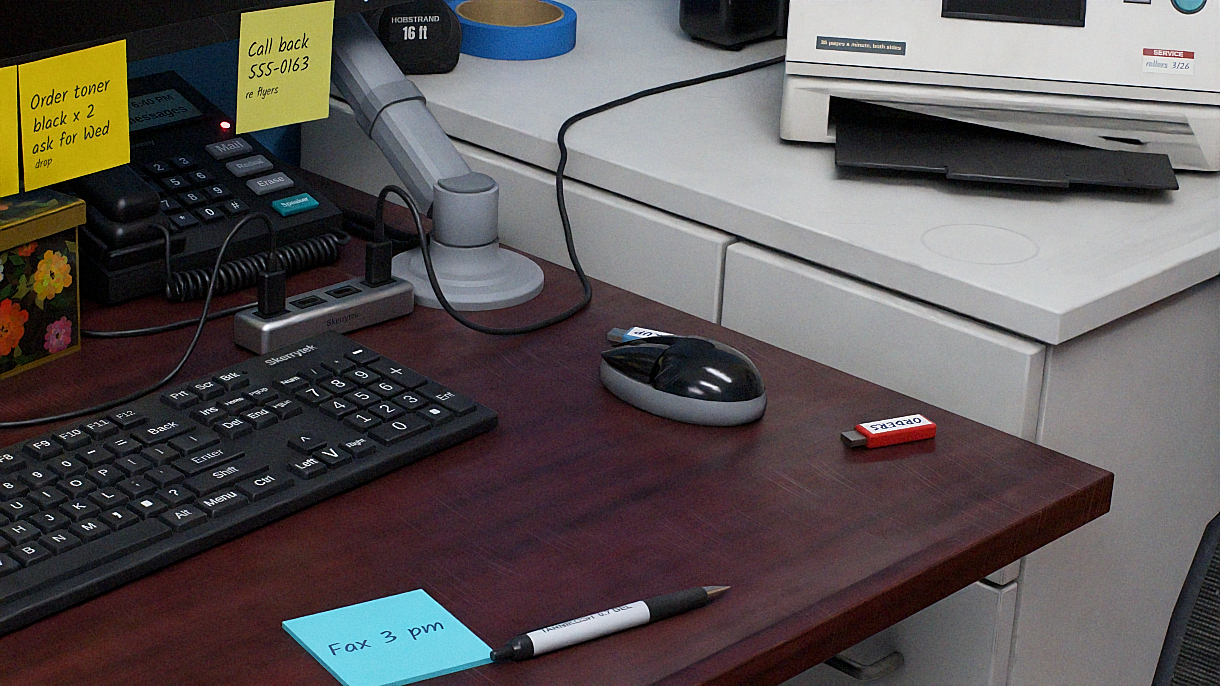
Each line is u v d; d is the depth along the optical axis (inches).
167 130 72.22
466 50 80.03
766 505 58.08
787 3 82.93
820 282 67.29
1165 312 67.68
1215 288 69.30
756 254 68.63
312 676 50.27
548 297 68.73
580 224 72.49
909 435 61.39
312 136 79.08
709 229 70.00
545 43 79.90
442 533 56.04
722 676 51.26
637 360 62.33
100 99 63.02
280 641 51.44
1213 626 41.08
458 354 64.96
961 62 72.22
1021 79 72.13
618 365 62.70
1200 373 70.06
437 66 77.88
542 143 73.23
